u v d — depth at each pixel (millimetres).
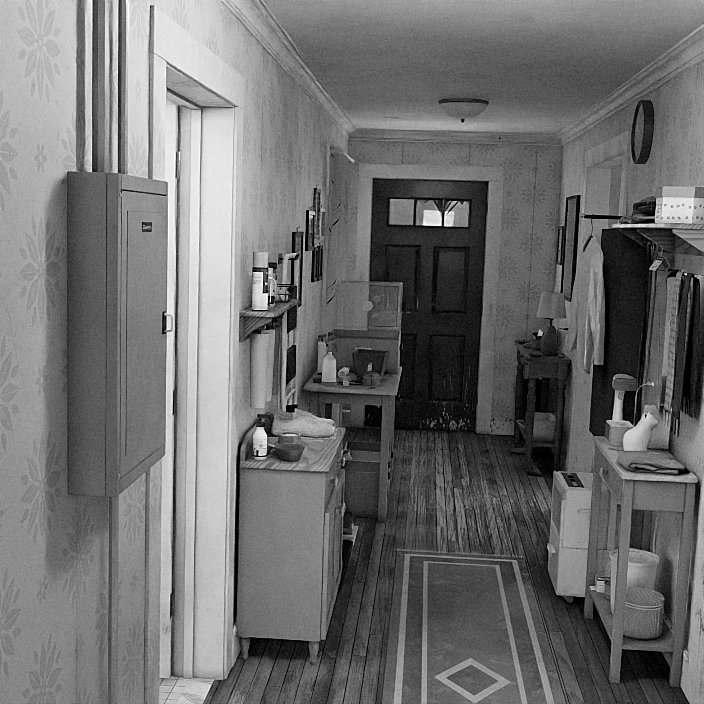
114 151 2152
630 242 4590
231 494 3607
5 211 1613
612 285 4793
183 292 3496
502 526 5686
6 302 1632
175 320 3518
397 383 5822
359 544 5276
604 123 6047
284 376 4485
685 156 4075
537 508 6081
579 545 4457
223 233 3460
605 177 6525
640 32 3808
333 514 3997
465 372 8217
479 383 8201
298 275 5251
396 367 6172
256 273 3662
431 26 3832
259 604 3786
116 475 1943
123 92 2113
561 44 4106
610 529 4437
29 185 1705
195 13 2815
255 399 3796
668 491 3652
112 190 1875
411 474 6810
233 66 3374
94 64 1937
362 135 8031
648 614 3755
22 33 1649
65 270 1892
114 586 2197
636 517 4691
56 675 1939
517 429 7868
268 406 4474
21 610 1751
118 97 2116
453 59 4561
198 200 3442
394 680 3695
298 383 5518
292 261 5008
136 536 2452
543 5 3411
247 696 3543
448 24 3784
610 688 3704
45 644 1874
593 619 4362
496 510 6007
